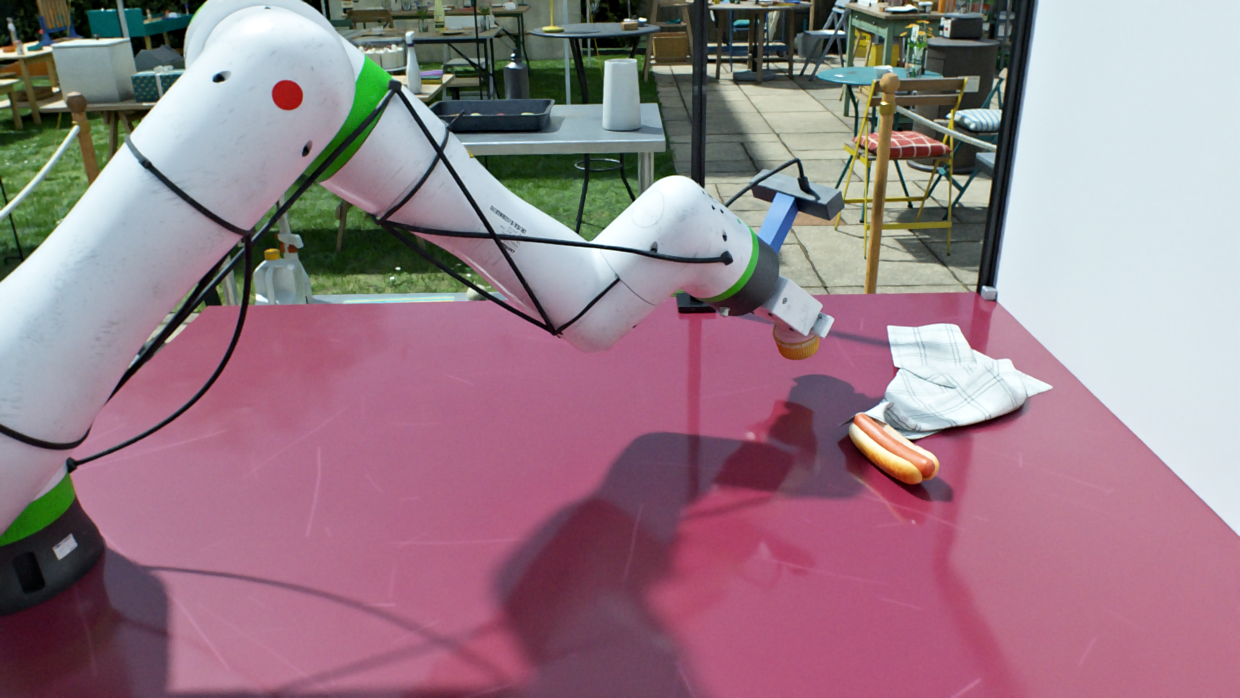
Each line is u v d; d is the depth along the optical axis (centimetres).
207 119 61.5
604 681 74.4
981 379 114.5
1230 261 90.7
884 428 105.6
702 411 116.3
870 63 997.1
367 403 120.0
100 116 835.5
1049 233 129.8
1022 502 96.3
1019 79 136.8
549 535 92.8
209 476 104.2
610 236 99.6
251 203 65.0
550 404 118.8
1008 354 129.9
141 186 61.6
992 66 552.2
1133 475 100.5
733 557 89.0
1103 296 115.4
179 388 125.0
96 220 62.0
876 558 88.3
